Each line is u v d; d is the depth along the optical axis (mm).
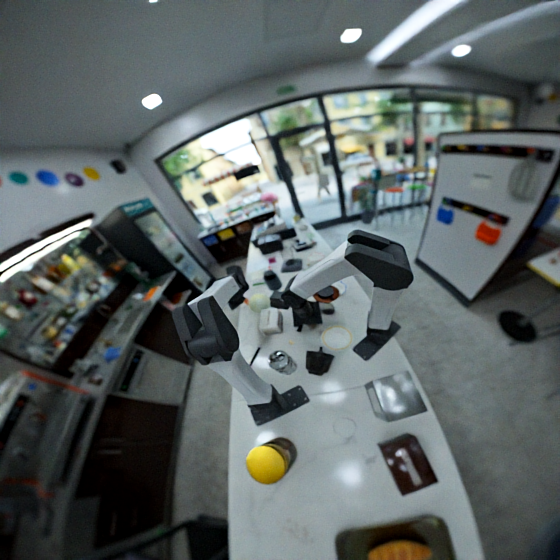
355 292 666
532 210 344
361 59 826
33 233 662
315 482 227
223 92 1259
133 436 679
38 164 575
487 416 468
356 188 2896
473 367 730
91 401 601
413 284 1501
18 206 509
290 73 1090
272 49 651
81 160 1007
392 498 144
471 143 474
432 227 1213
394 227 2464
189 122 1537
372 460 232
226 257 3221
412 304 1344
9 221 462
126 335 1076
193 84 936
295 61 893
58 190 832
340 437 303
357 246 221
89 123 724
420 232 2118
